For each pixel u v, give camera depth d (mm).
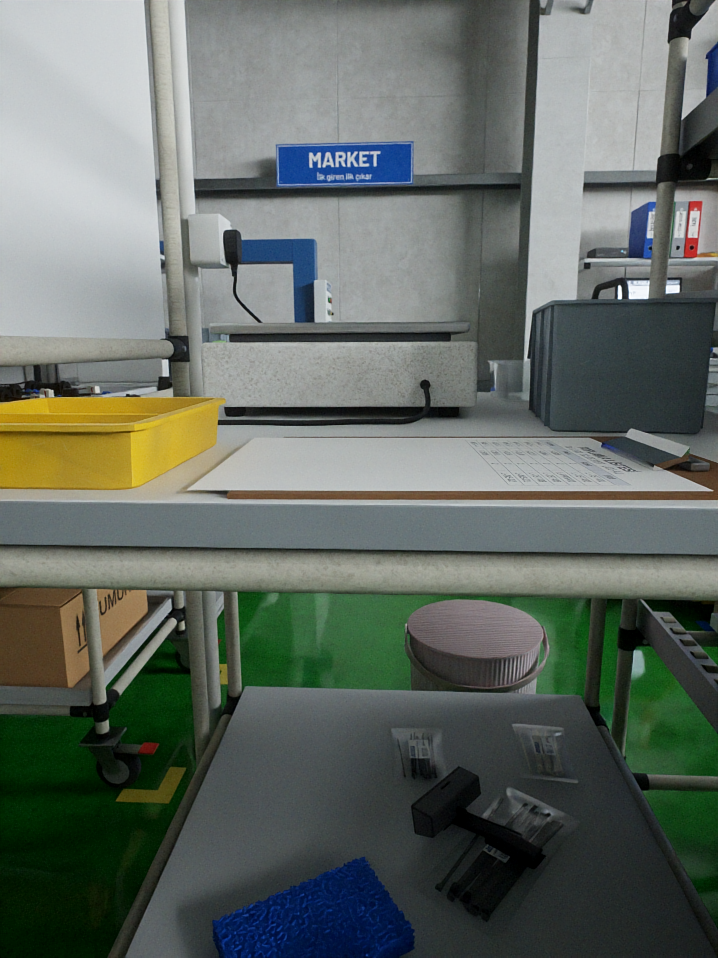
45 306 670
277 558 357
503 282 4393
